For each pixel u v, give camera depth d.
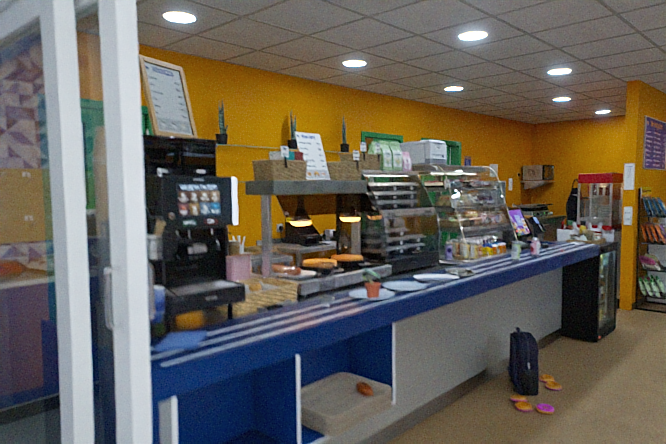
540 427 3.144
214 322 2.189
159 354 1.718
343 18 3.531
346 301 2.467
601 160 9.053
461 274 3.075
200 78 4.525
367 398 2.330
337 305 2.386
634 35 4.082
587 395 3.616
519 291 4.234
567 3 3.325
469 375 3.660
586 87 6.213
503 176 9.010
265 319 2.141
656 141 6.482
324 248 4.865
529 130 9.726
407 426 3.107
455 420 3.236
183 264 2.115
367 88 6.037
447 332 3.414
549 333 4.753
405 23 3.656
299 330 1.983
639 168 6.007
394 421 3.008
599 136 9.053
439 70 5.151
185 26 3.682
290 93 5.300
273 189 2.713
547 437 3.022
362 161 3.366
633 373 4.034
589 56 4.710
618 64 5.054
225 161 4.748
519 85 6.002
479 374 3.768
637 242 6.016
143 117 4.172
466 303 3.589
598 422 3.213
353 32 3.850
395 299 2.500
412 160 4.060
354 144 6.069
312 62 4.738
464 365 3.601
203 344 1.818
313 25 3.675
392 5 3.293
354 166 3.212
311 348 2.035
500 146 8.874
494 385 3.793
